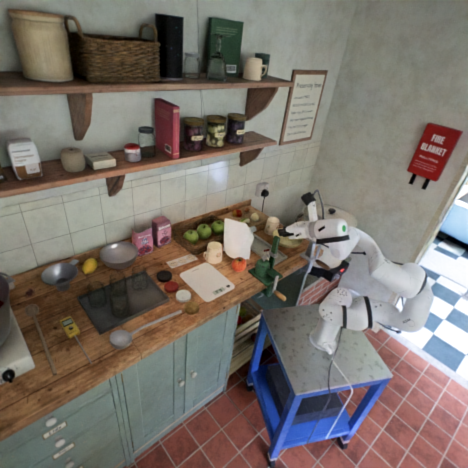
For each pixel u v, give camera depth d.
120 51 1.004
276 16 1.573
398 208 2.102
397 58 1.840
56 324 1.195
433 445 1.868
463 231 3.495
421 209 1.997
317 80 1.991
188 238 1.647
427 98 1.791
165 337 1.201
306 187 2.574
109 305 1.295
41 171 1.080
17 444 1.020
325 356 1.449
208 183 1.811
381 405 2.037
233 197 2.017
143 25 1.112
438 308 2.858
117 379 1.202
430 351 2.442
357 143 2.173
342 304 1.301
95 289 1.366
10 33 0.961
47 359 1.076
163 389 1.484
